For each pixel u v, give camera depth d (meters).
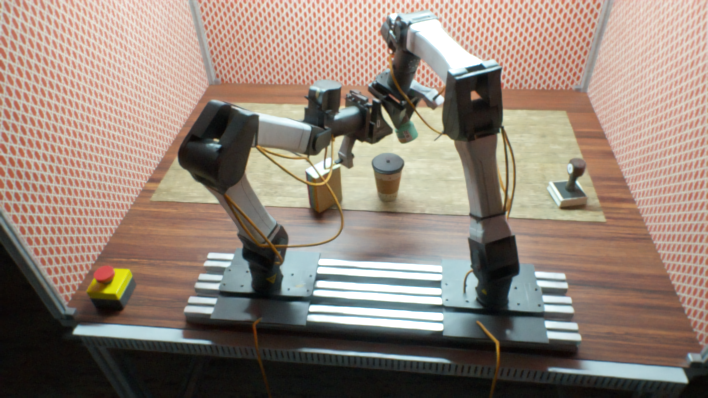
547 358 0.999
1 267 2.468
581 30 1.612
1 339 2.161
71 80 1.122
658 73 1.227
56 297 1.080
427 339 1.030
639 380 0.972
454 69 0.874
